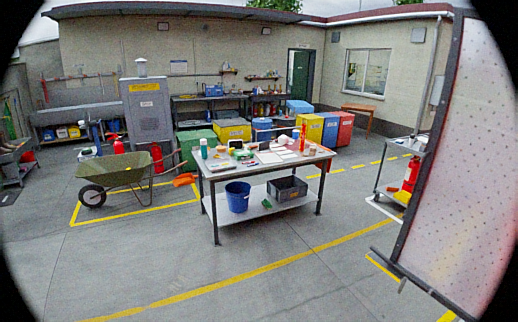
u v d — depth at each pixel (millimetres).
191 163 3799
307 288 1889
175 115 5791
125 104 3057
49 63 4626
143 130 3277
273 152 2515
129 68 5438
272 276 2003
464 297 687
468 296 673
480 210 626
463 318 675
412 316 1604
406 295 1782
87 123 3118
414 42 4811
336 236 2483
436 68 4523
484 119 612
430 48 4520
